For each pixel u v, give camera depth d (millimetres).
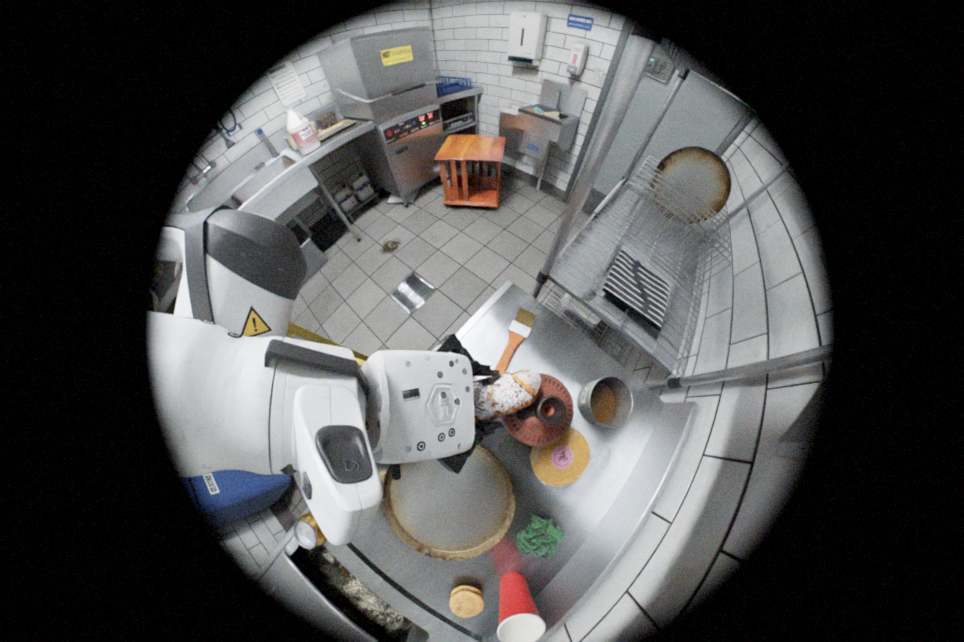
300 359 81
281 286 118
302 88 740
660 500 280
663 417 416
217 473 529
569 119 1126
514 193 1992
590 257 561
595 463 398
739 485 167
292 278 127
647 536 243
